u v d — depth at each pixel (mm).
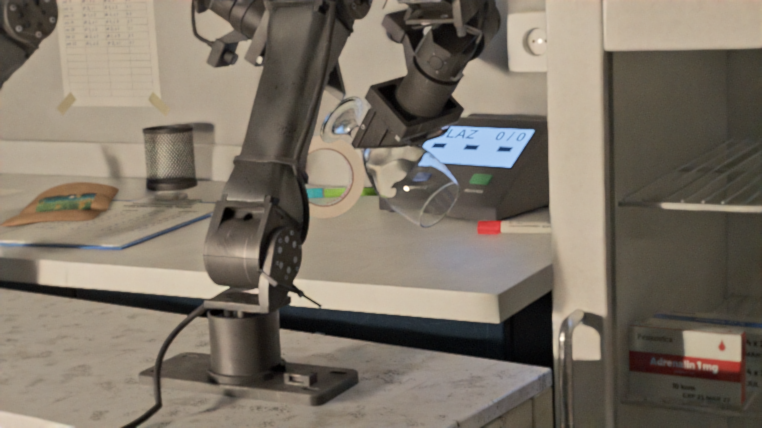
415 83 1489
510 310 1364
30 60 2351
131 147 2259
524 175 1743
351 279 1432
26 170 2379
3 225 1837
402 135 1499
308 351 1245
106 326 1373
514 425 1111
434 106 1507
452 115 1543
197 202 1949
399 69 2014
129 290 1559
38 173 2367
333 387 1101
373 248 1590
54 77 2332
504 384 1118
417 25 1518
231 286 1150
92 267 1579
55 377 1201
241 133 2170
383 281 1416
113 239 1701
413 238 1638
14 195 2139
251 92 2146
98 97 2294
